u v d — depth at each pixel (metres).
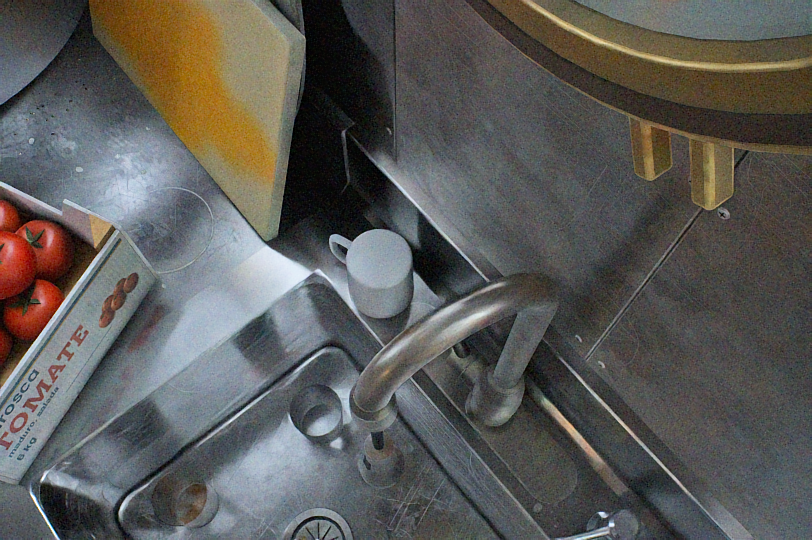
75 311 0.768
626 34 0.281
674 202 0.466
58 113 1.004
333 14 0.714
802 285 0.417
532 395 0.844
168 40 0.864
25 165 0.970
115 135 0.989
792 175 0.374
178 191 0.955
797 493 0.558
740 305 0.476
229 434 1.078
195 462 1.062
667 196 0.468
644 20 0.275
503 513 0.892
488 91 0.568
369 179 0.876
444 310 0.453
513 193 0.638
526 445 0.818
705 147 0.297
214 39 0.776
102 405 0.843
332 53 0.778
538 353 0.773
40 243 0.855
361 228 0.933
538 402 0.841
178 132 0.970
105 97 1.014
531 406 0.843
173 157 0.975
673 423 0.660
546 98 0.511
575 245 0.605
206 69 0.822
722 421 0.585
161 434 0.959
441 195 0.773
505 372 0.670
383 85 0.722
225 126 0.852
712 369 0.551
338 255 0.895
